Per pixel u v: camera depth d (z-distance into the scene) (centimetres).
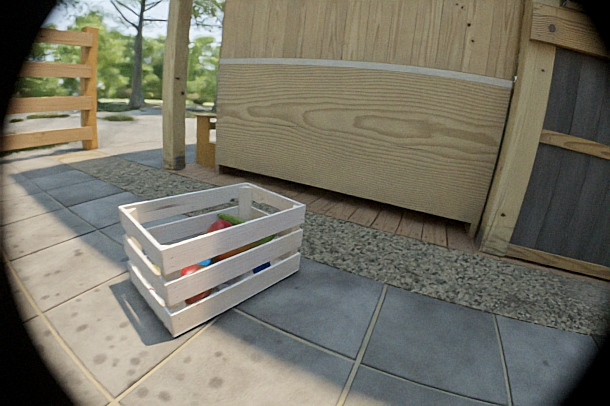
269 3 167.9
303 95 174.2
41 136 204.2
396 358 67.1
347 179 175.6
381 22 144.6
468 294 98.5
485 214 138.9
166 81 196.2
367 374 61.7
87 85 237.5
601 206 105.1
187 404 47.6
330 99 167.7
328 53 161.2
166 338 63.2
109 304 69.3
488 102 132.7
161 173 205.5
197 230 97.3
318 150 179.0
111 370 49.9
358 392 56.5
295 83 174.4
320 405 52.5
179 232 91.4
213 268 68.7
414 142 153.8
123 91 4630.1
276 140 189.8
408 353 68.9
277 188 202.2
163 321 66.2
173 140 207.9
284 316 78.8
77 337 55.1
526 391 54.8
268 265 95.4
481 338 74.8
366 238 139.4
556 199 114.4
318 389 56.5
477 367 63.9
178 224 90.3
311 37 162.8
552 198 115.2
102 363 50.8
